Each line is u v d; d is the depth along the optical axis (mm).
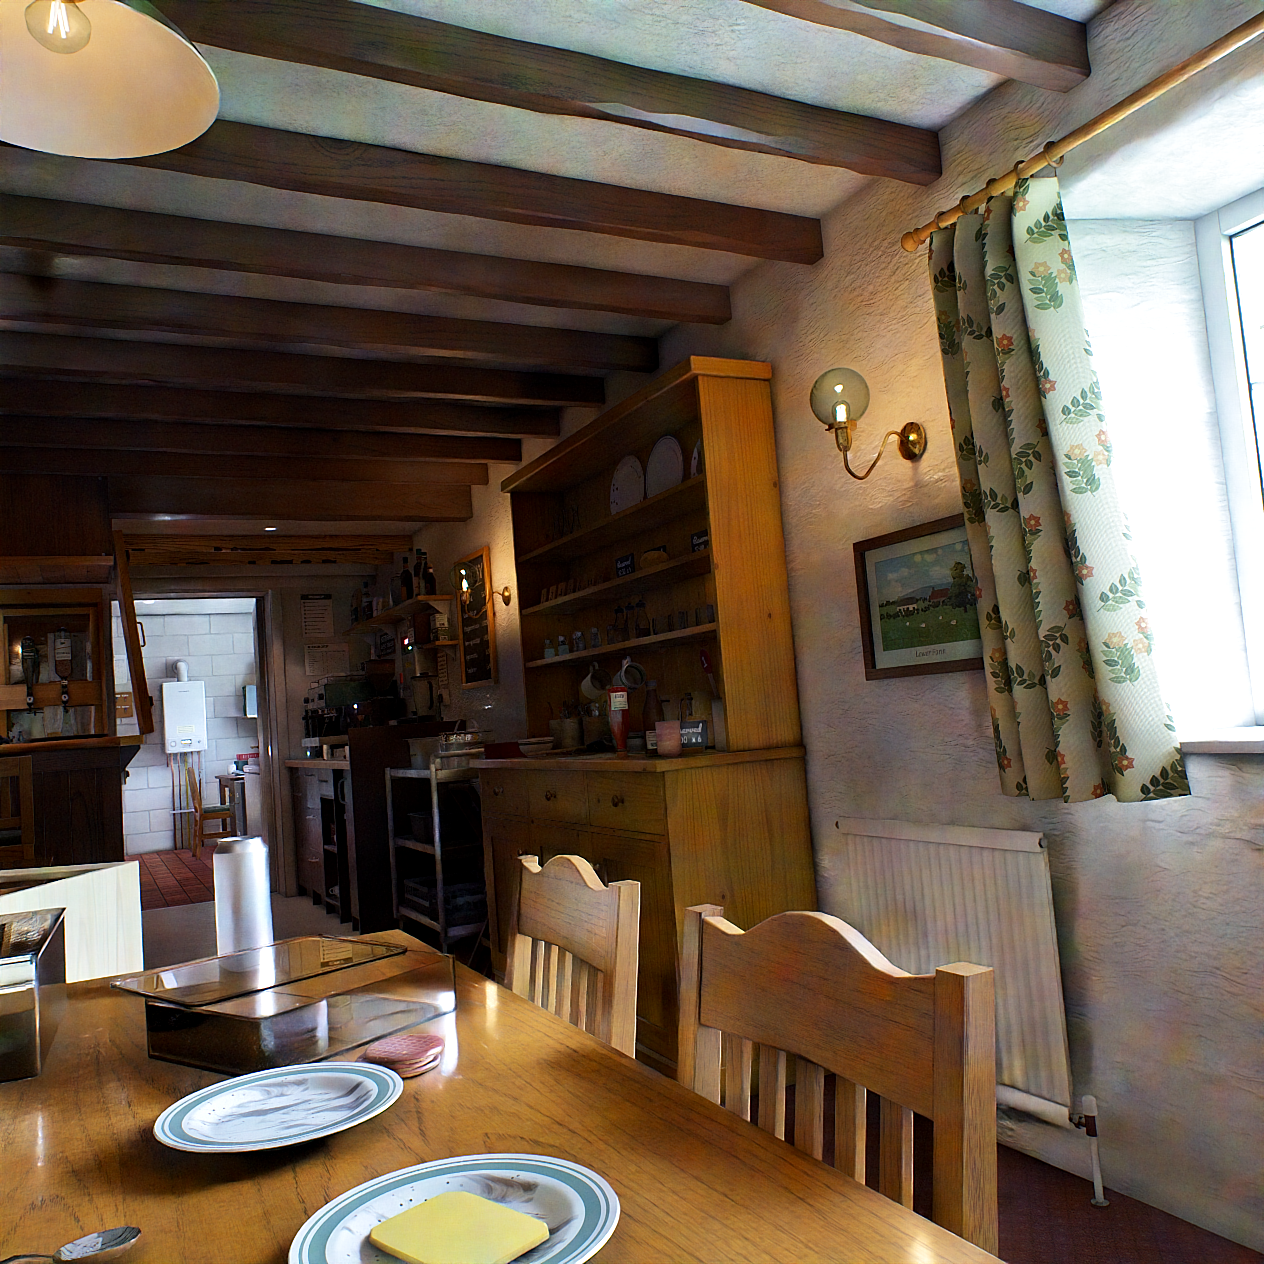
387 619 6573
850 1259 549
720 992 943
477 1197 624
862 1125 784
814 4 1824
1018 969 2255
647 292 3152
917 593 2578
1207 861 1946
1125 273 2276
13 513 4667
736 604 2971
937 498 2525
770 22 2031
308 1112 807
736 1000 920
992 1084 693
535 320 3441
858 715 2809
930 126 2453
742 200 2740
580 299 3049
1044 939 2193
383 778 5461
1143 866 2063
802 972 845
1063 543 2099
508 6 1928
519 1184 639
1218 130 1964
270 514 5042
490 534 5270
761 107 2254
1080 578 2011
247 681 11611
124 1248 609
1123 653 1986
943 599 2501
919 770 2613
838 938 811
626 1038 1152
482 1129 766
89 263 2800
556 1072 877
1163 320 2267
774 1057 875
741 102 2233
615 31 2025
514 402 3960
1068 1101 2158
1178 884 1998
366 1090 826
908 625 2610
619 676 3457
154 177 2409
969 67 2228
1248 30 1724
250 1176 715
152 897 7620
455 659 5810
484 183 2450
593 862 3229
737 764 2918
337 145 2305
